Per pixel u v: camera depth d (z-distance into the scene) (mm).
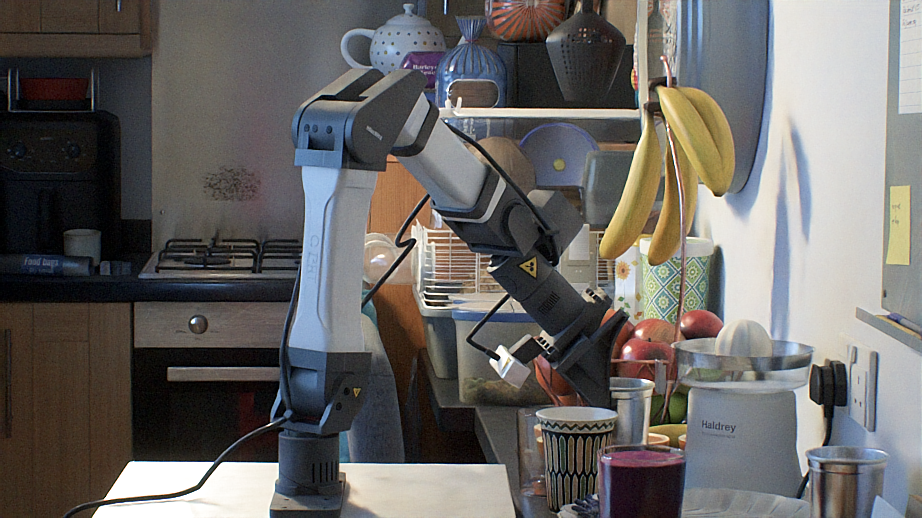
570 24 3566
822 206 2645
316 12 5261
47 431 4726
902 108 2251
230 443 5066
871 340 2411
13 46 4921
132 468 2553
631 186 2915
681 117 2798
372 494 2426
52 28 4918
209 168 5282
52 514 4743
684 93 2855
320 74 5276
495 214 2527
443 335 3481
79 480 4739
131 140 5269
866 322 2244
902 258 2246
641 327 2986
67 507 4743
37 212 4922
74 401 4723
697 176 2942
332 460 2376
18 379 4707
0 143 4903
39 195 4864
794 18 2802
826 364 2621
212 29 5251
